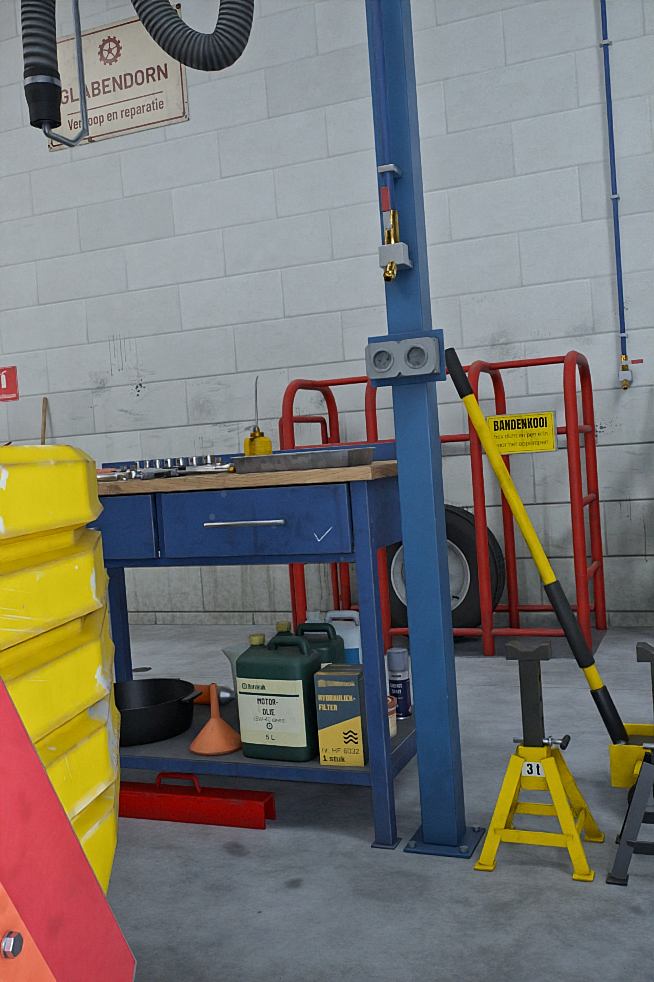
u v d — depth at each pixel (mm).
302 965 1652
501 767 2569
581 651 2316
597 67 4164
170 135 4985
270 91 4755
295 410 4811
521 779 2006
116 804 701
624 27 4112
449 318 4482
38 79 2237
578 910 1773
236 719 2609
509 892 1862
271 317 4830
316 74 4658
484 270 4406
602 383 4239
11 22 5321
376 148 2039
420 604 2065
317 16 4637
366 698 2105
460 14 4375
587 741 2732
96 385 5257
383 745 2097
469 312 4445
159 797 2359
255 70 4782
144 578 5216
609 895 1822
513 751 2692
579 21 4180
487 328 4418
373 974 1608
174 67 4945
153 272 5075
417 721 2084
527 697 1999
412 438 2048
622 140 4143
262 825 2259
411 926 1758
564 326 4286
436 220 4477
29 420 5444
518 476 4406
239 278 4885
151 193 5053
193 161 4943
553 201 4270
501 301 4386
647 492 4195
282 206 4769
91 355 5257
